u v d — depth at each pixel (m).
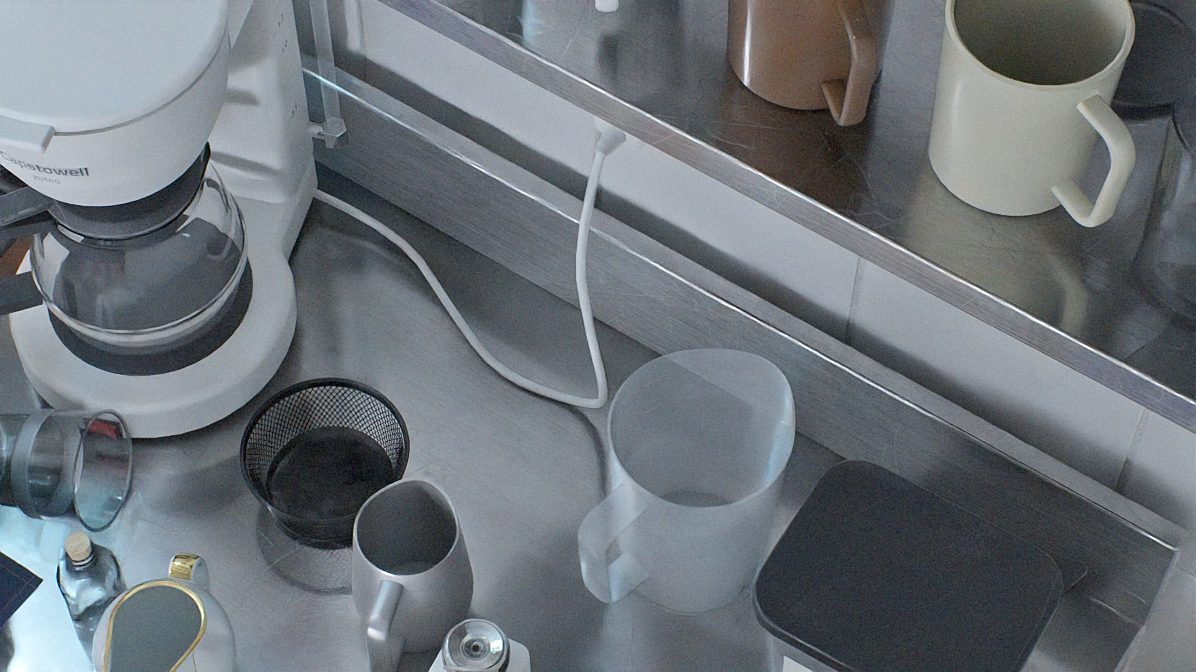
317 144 1.695
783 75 1.077
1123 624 1.508
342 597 1.513
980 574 1.378
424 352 1.621
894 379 1.493
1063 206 1.067
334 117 1.625
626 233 1.556
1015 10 1.057
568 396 1.591
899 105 1.100
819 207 1.067
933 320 1.473
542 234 1.600
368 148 1.656
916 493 1.406
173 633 1.455
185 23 1.357
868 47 1.016
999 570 1.379
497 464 1.571
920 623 1.359
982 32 1.064
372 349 1.622
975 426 1.474
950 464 1.505
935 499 1.403
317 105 1.655
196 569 1.409
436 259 1.666
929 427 1.488
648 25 1.126
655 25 1.127
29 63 1.338
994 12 1.056
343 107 1.636
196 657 1.369
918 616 1.362
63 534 1.537
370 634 1.400
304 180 1.654
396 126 1.612
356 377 1.609
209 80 1.365
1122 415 1.427
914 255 1.052
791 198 1.075
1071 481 1.452
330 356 1.618
